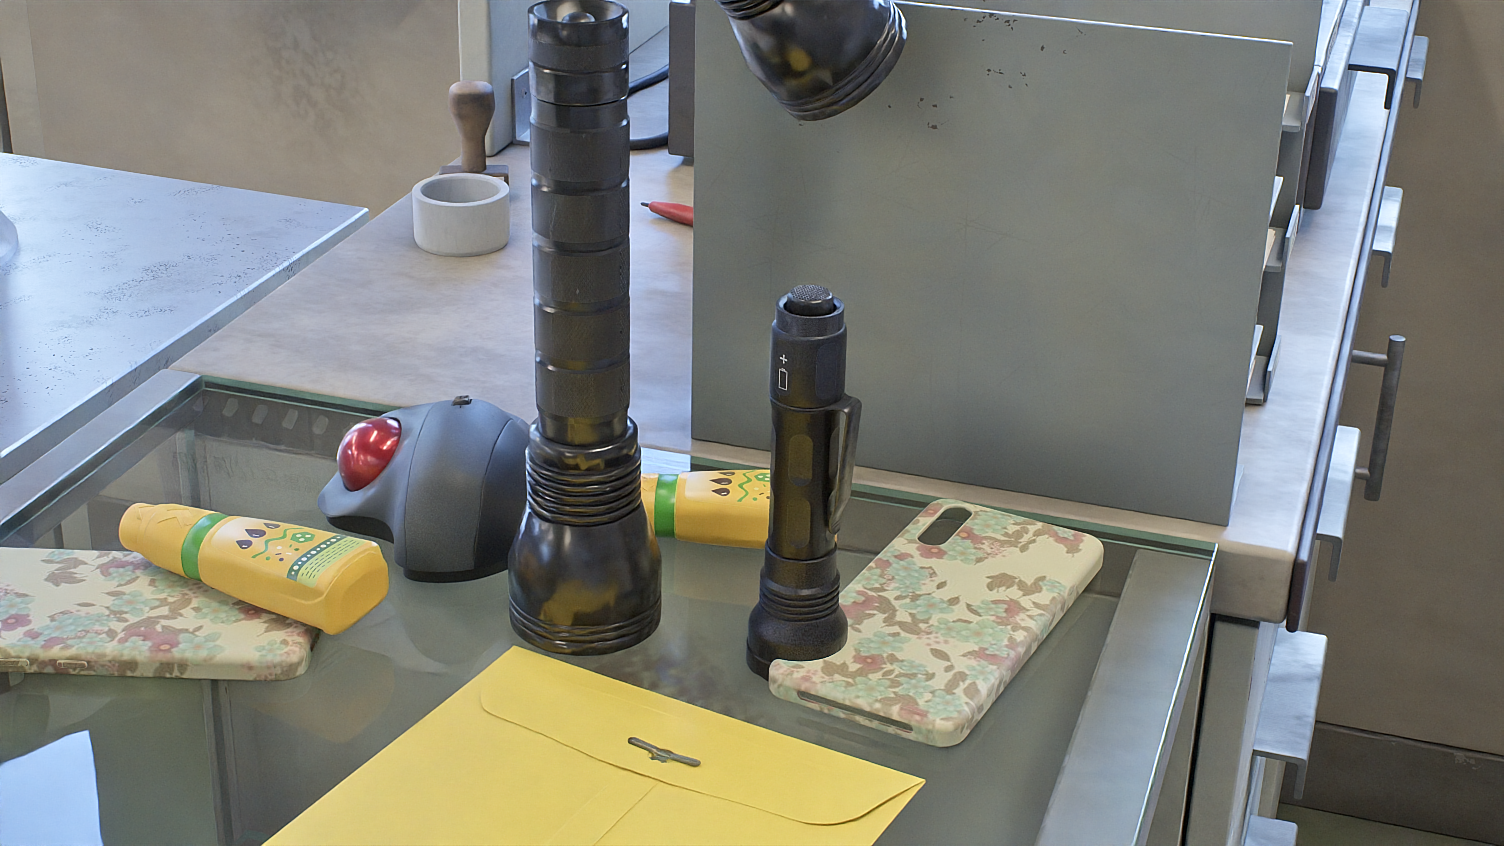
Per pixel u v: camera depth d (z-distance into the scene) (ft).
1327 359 3.426
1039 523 2.844
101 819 7.200
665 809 2.306
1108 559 2.949
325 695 3.481
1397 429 6.762
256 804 3.626
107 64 7.677
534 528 2.571
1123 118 2.740
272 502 3.354
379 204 7.566
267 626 2.586
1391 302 6.604
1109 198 2.789
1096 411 2.916
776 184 2.925
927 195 2.864
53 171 4.712
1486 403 6.640
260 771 3.592
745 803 2.319
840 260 2.941
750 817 2.300
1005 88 2.772
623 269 2.453
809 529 2.485
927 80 2.800
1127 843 2.341
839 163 2.884
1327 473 3.235
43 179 4.666
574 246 2.409
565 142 2.358
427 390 3.256
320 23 7.347
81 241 4.351
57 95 7.796
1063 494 2.981
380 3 7.246
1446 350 6.612
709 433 3.116
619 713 2.465
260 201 4.574
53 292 4.116
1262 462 3.100
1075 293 2.856
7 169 4.717
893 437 3.026
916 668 2.529
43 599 2.631
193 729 7.677
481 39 4.097
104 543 8.576
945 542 3.016
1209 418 2.870
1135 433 2.911
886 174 2.870
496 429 2.820
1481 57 6.231
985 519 2.851
